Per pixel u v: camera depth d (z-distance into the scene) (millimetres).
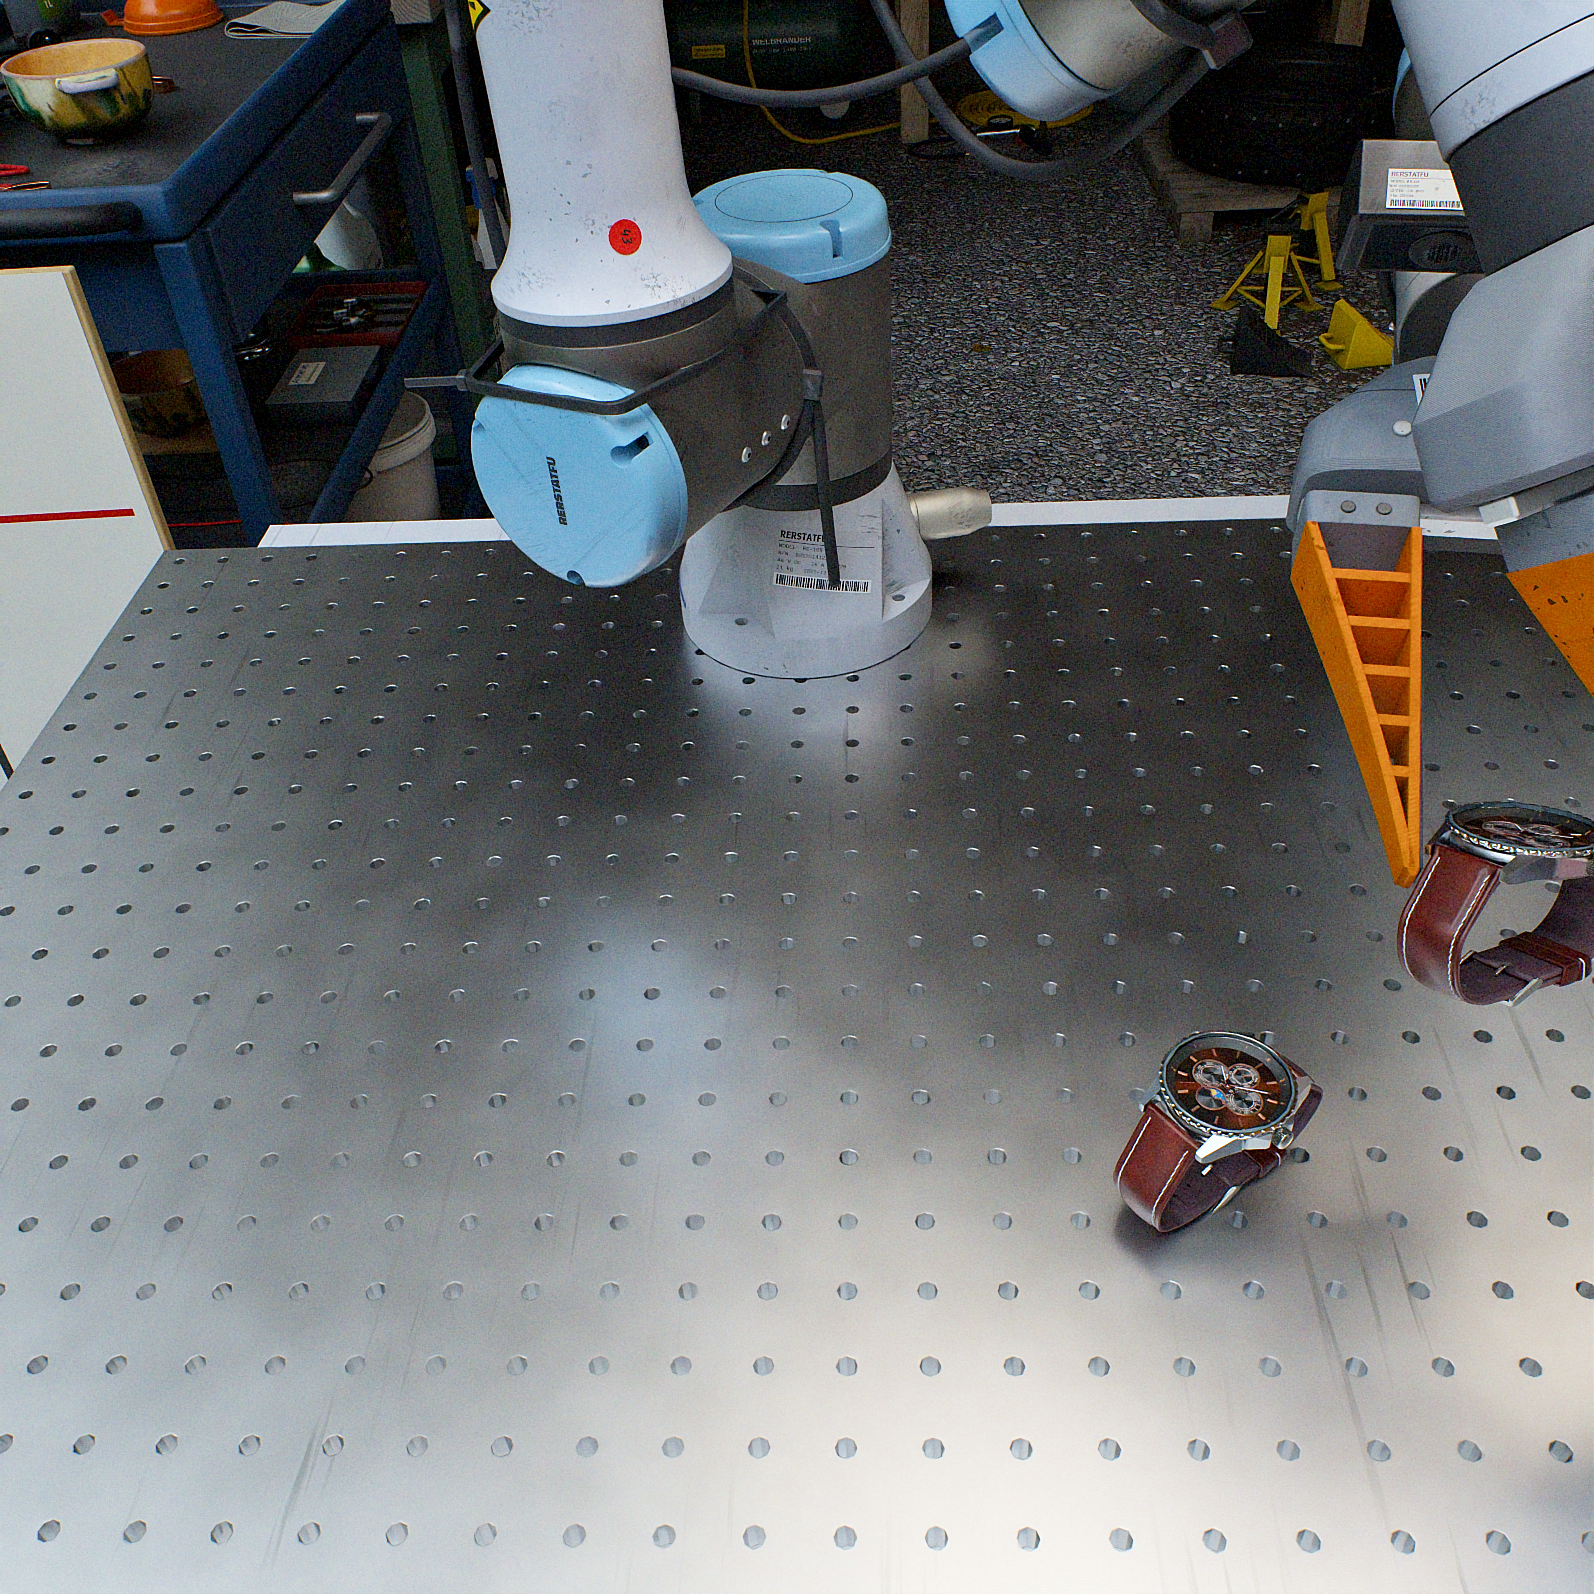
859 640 726
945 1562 413
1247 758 670
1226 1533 415
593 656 757
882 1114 530
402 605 803
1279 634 742
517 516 592
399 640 777
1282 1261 478
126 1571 422
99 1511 436
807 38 3907
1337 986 565
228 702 743
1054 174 483
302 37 1703
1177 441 2603
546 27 486
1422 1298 473
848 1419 446
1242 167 3282
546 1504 431
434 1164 524
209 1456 447
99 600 1229
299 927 618
